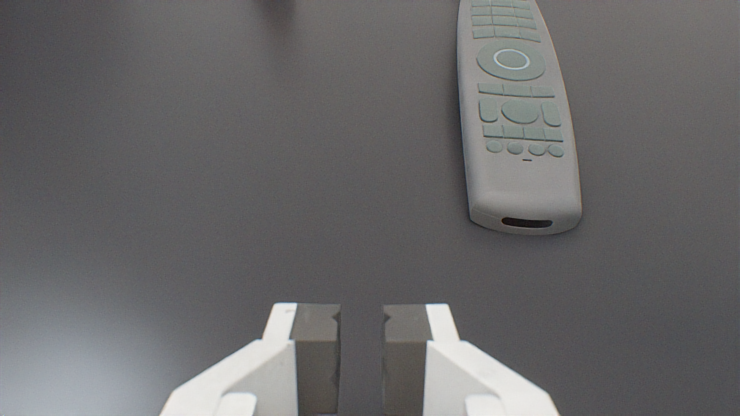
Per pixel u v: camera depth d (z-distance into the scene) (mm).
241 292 216
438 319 105
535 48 301
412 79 330
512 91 272
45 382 188
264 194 256
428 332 100
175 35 362
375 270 225
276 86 321
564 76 336
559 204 231
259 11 389
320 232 240
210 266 225
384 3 403
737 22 393
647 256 234
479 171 242
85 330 202
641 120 305
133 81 322
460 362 89
